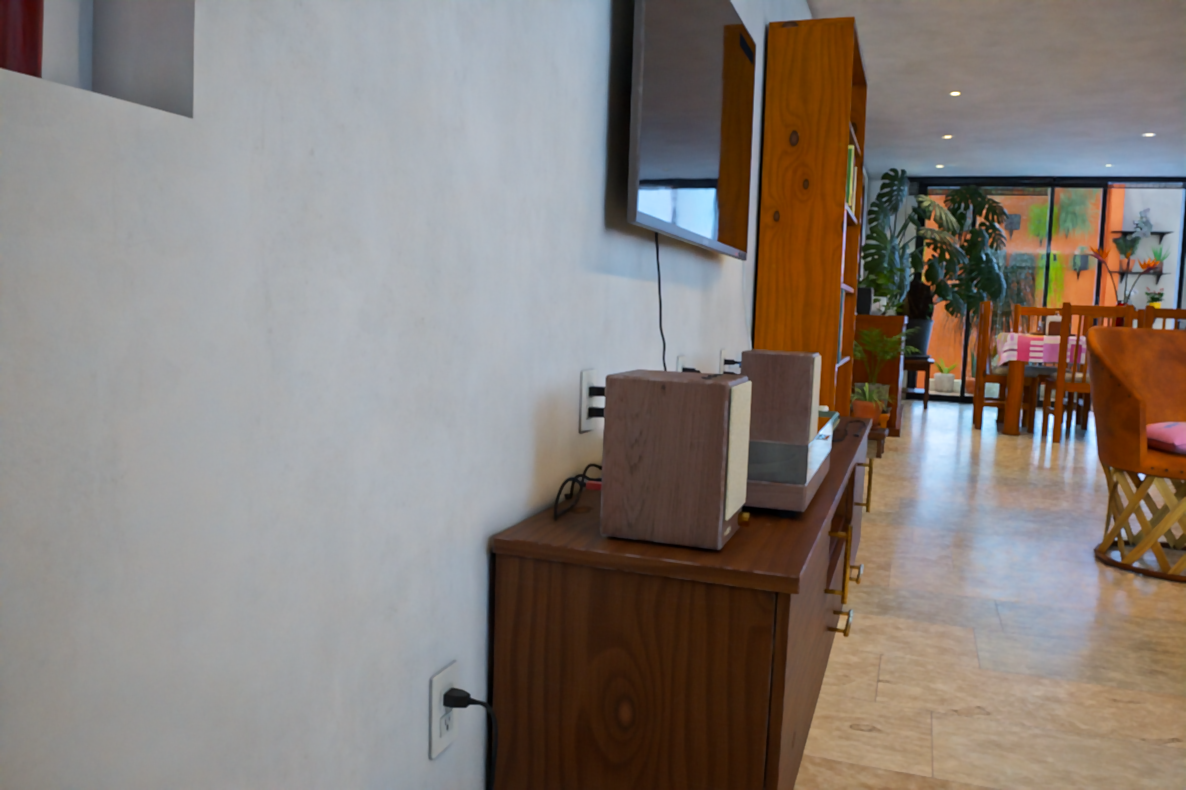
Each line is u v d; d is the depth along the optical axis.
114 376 0.659
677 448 1.214
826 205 3.064
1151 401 3.330
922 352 8.455
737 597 1.156
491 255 1.237
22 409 0.588
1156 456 2.929
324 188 0.881
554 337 1.472
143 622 0.698
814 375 2.150
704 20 1.948
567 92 1.454
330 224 0.895
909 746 1.725
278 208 0.819
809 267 3.101
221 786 0.792
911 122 6.526
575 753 1.257
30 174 0.581
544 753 1.274
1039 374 7.234
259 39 0.778
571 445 1.579
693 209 1.960
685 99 1.838
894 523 3.641
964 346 9.098
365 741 1.013
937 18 4.225
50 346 0.606
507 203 1.273
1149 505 3.320
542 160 1.379
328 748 0.946
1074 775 1.616
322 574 0.920
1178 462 2.865
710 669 1.177
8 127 0.563
